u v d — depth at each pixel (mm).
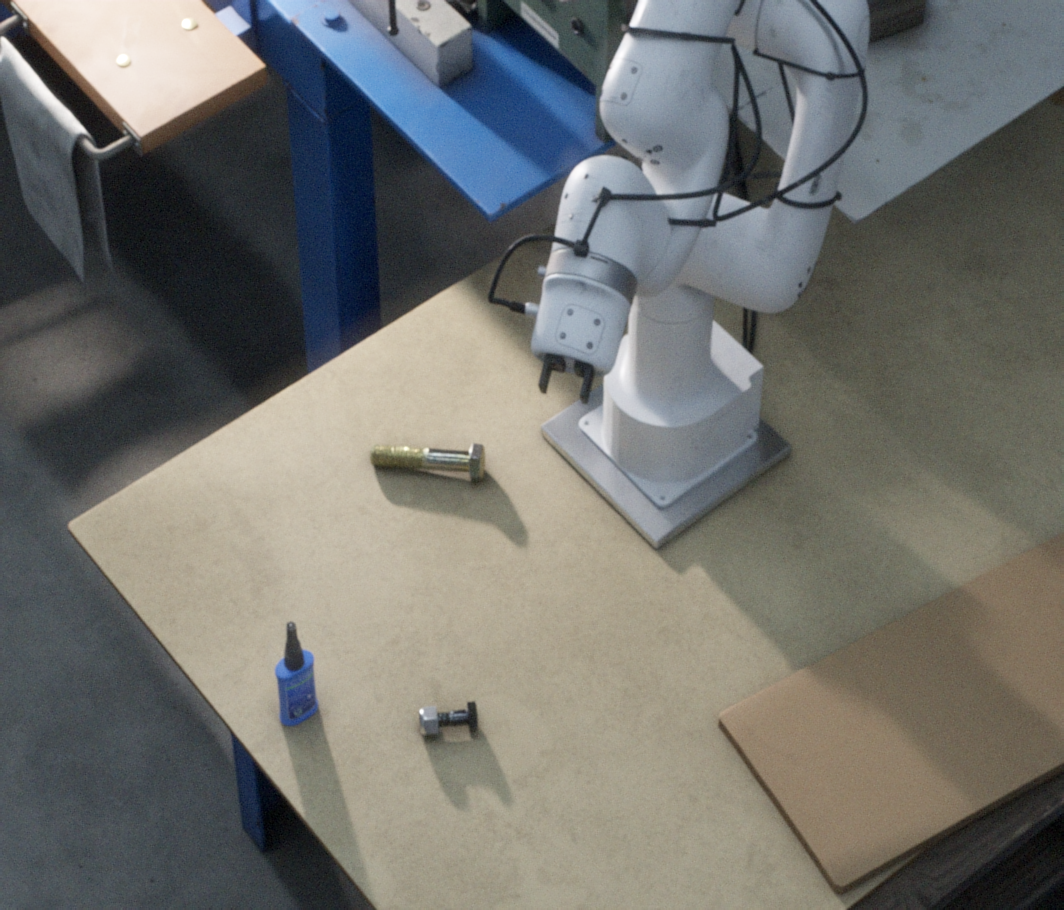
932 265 2898
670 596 2653
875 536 2692
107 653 3500
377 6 2899
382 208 3946
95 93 2934
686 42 2349
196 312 3835
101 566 2683
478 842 2496
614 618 2639
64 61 2966
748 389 2684
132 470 3673
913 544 2686
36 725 3438
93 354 3792
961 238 2920
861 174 2609
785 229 2476
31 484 3661
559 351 2341
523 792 2526
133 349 3796
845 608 2642
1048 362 2818
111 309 3840
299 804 2522
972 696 2566
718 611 2642
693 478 2713
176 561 2685
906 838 2478
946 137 2636
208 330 3815
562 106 2852
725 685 2592
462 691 2592
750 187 2967
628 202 2344
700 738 2558
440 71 2854
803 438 2764
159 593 2663
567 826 2505
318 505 2723
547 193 3959
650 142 2363
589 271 2333
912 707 2560
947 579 2661
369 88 2871
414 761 2547
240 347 3796
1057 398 2790
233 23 3020
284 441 2771
